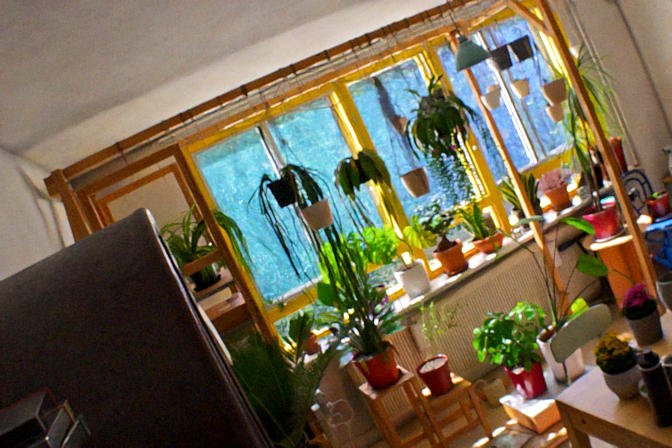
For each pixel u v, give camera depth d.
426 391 3.644
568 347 2.643
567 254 4.450
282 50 2.969
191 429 0.674
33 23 1.223
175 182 3.846
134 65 1.972
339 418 4.112
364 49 4.069
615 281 4.139
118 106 2.434
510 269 4.317
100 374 0.706
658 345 2.173
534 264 4.371
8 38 1.223
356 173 3.035
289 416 2.234
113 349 0.726
